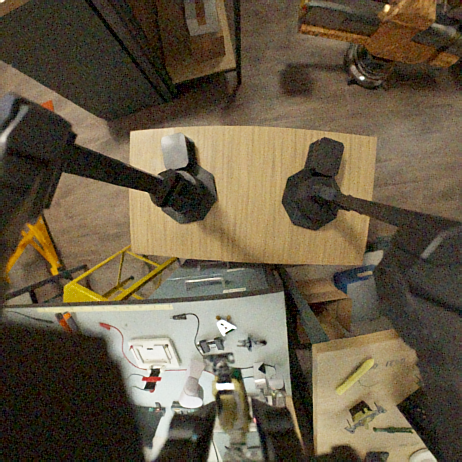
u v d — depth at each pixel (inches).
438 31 24.58
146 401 20.72
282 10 36.78
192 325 17.84
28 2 16.02
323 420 13.19
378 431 12.69
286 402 17.96
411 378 11.84
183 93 42.40
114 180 10.22
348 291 32.05
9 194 2.26
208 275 25.81
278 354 17.63
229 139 20.48
